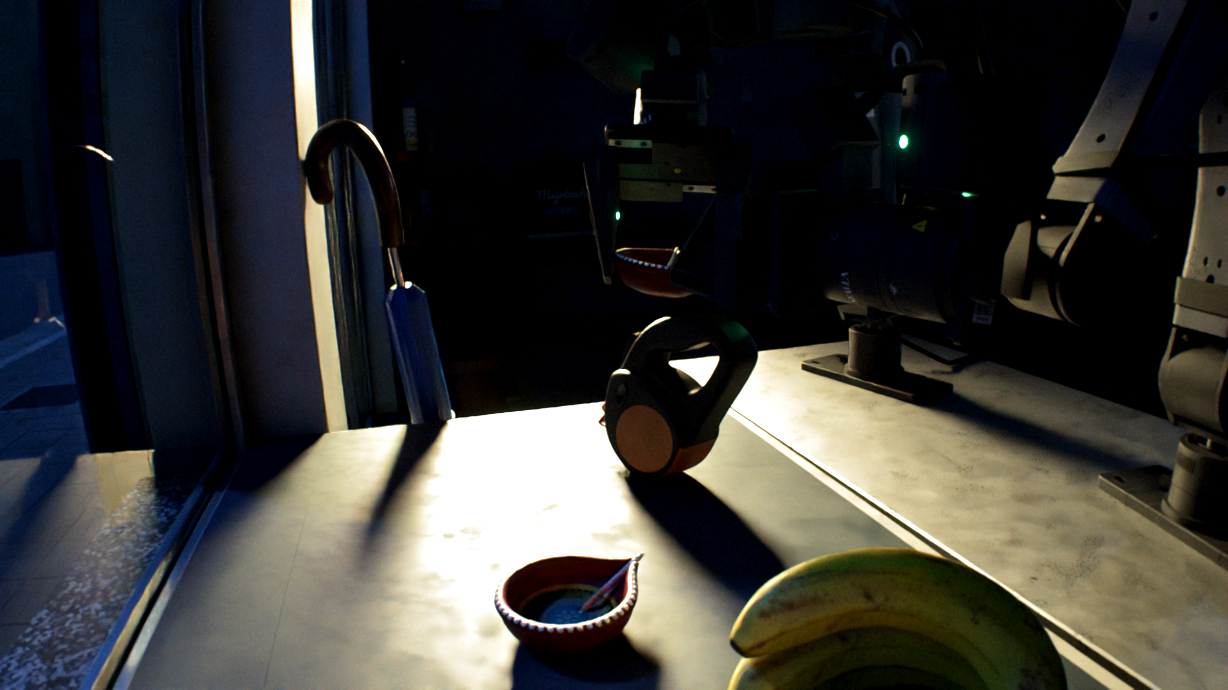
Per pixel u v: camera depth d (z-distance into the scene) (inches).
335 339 34.41
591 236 143.64
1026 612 10.52
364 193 93.52
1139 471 21.08
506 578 15.77
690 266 19.37
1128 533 18.12
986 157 12.71
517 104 150.80
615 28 21.88
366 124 91.83
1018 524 19.47
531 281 142.12
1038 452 24.39
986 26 177.45
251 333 27.32
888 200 31.05
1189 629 13.57
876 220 15.25
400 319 28.10
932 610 10.83
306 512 21.49
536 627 13.96
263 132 26.01
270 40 25.38
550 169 138.85
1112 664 13.15
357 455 26.17
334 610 16.28
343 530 20.34
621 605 14.61
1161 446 23.74
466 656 14.66
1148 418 26.62
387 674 14.00
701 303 163.29
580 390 108.37
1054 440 25.34
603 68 22.73
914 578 11.07
